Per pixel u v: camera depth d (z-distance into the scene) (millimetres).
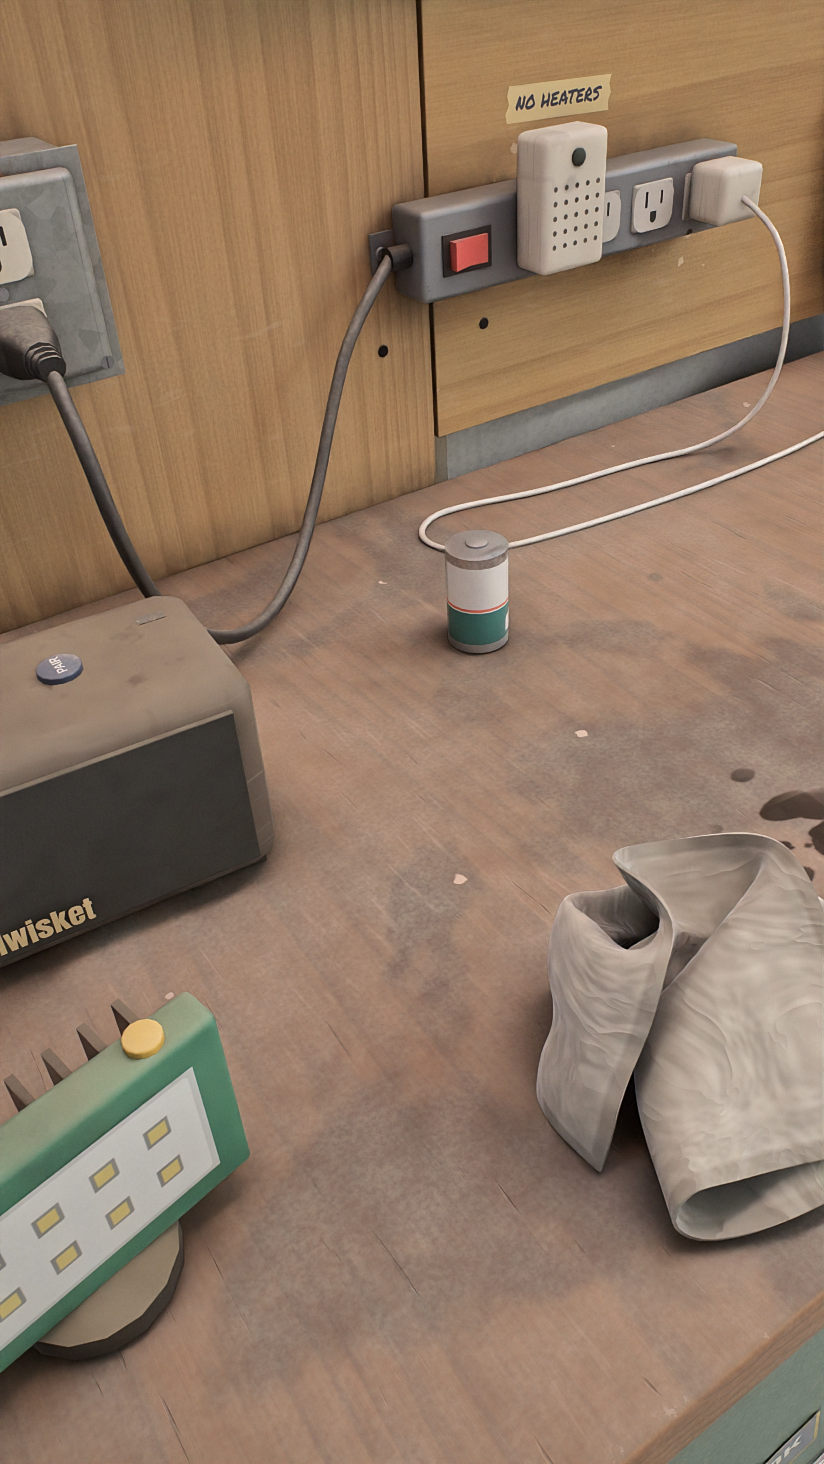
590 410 894
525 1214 361
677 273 819
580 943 367
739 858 401
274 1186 373
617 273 788
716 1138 344
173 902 479
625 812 508
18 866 415
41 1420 320
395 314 704
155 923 470
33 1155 289
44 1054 323
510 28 652
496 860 489
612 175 701
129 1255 338
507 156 693
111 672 432
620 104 719
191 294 625
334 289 672
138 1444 314
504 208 669
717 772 527
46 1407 323
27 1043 424
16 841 409
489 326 749
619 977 353
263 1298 344
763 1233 352
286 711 582
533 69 673
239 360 661
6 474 618
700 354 932
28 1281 307
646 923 413
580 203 659
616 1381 321
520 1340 331
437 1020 423
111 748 412
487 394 777
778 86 784
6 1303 304
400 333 713
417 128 650
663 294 822
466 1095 397
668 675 590
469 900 471
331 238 655
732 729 552
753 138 795
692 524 719
